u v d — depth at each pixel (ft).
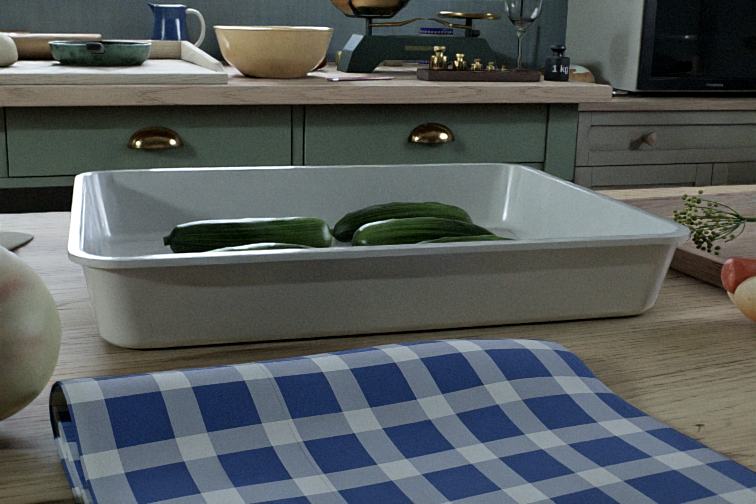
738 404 1.365
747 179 8.462
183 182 2.201
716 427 1.286
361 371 1.250
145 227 2.186
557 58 6.899
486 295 1.631
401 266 1.563
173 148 5.964
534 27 9.284
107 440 1.080
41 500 1.049
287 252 1.484
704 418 1.314
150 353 1.502
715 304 1.843
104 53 6.070
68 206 8.260
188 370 1.203
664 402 1.366
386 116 6.370
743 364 1.525
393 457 1.127
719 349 1.592
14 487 1.075
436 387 1.258
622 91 8.067
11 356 1.107
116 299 1.457
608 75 8.477
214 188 2.222
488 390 1.271
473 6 9.028
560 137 6.814
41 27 7.844
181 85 5.717
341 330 1.584
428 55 7.381
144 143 5.822
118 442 1.082
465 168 2.389
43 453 1.158
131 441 1.088
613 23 8.355
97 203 2.128
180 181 2.199
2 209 8.088
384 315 1.593
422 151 6.515
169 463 1.073
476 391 1.266
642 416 1.279
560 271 1.652
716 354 1.567
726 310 1.807
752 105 8.240
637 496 1.054
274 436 1.135
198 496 1.016
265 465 1.087
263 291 1.514
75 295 1.788
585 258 1.655
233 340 1.540
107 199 2.151
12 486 1.077
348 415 1.187
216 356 1.498
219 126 6.024
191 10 7.447
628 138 7.987
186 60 7.017
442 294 1.606
